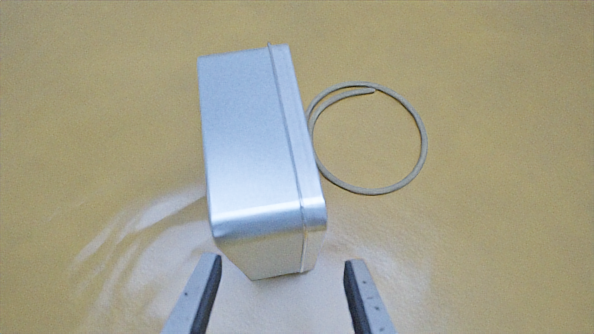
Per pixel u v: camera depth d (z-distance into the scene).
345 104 0.289
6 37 0.295
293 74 0.142
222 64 0.145
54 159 0.249
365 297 0.096
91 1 0.321
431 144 0.277
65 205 0.234
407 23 0.338
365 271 0.107
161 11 0.322
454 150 0.276
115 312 0.208
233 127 0.131
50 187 0.239
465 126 0.287
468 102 0.299
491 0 0.363
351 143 0.272
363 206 0.249
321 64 0.307
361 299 0.096
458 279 0.231
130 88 0.281
